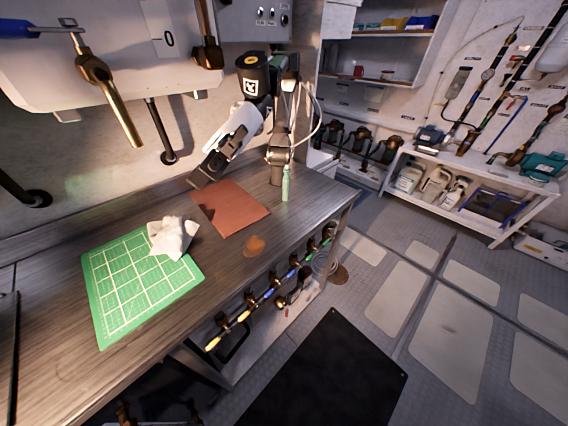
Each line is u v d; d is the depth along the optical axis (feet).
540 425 2.855
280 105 2.187
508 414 2.939
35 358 1.175
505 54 4.468
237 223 2.011
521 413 2.947
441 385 3.184
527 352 3.513
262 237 1.887
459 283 4.500
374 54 6.286
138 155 1.954
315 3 1.936
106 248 1.775
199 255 1.731
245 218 2.067
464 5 4.594
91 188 1.827
